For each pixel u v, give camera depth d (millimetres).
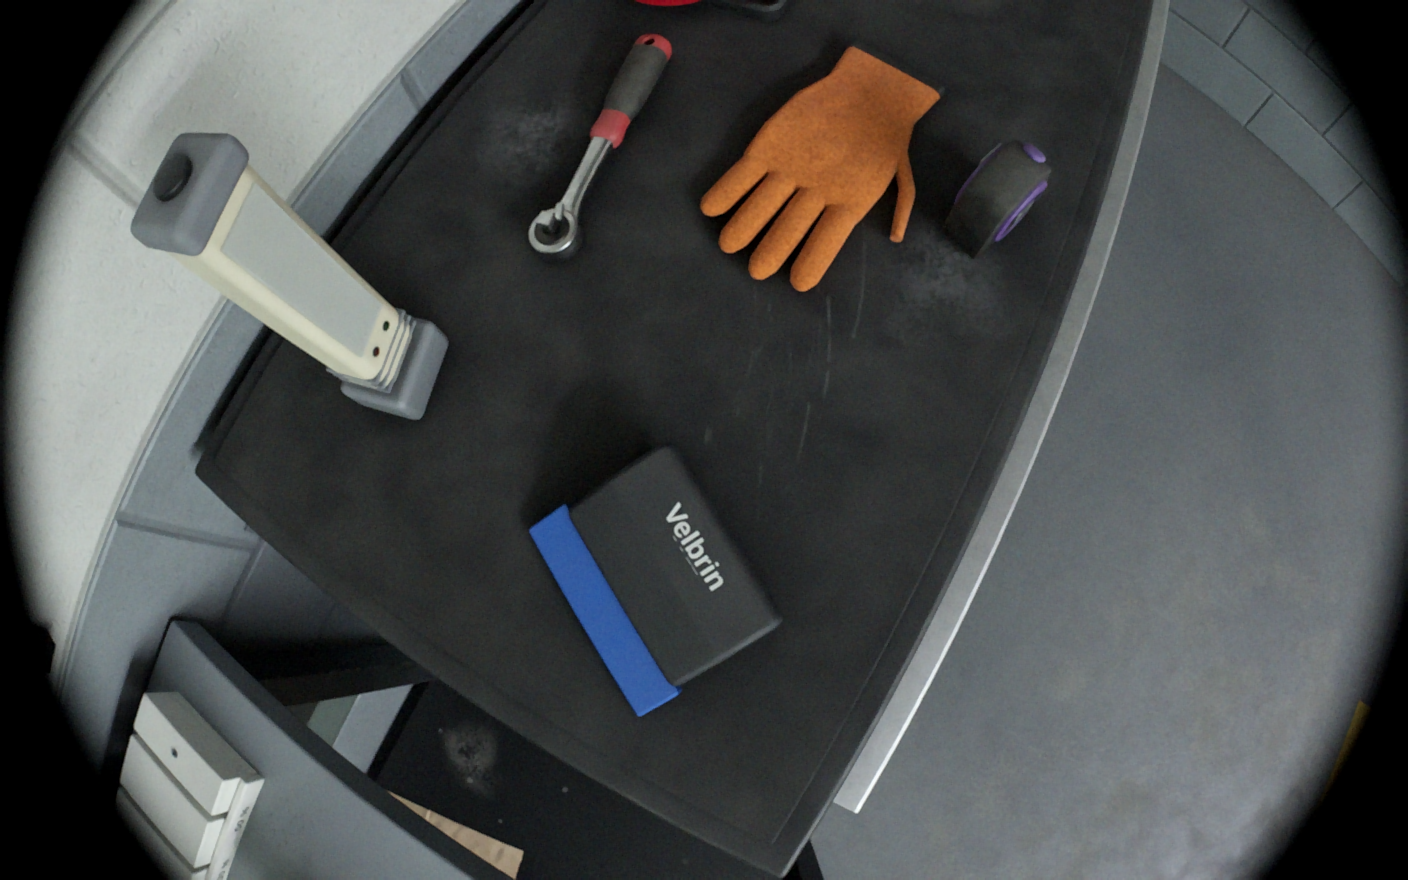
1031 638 1310
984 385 432
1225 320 1477
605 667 394
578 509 399
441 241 469
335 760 473
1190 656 1278
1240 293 1496
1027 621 1319
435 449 430
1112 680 1277
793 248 452
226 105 342
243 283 253
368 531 417
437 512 420
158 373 389
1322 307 1483
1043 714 1268
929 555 406
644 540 383
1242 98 1559
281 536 421
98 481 362
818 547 409
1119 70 502
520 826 1044
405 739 1084
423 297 458
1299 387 1426
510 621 402
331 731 887
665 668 377
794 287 445
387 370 388
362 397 407
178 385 413
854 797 414
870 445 424
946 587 406
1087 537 1358
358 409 439
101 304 317
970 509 416
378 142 497
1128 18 521
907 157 464
